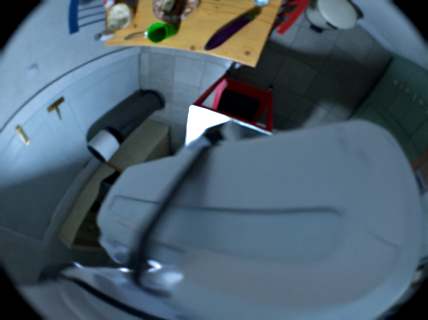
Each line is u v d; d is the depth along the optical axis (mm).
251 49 403
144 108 1358
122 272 60
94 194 1127
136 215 75
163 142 1863
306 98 1099
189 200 59
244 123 695
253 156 58
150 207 73
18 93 211
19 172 361
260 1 237
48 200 671
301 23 602
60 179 804
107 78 943
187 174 62
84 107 854
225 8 291
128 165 1413
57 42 284
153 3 272
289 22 229
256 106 1013
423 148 228
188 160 82
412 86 243
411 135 325
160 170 92
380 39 300
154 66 1225
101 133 1001
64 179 851
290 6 511
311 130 52
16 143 310
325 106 1079
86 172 1116
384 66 486
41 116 474
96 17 398
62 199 838
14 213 271
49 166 660
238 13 300
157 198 72
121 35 407
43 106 461
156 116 1804
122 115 1169
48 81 408
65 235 776
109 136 1027
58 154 736
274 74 1034
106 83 961
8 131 216
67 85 574
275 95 1186
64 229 805
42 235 538
